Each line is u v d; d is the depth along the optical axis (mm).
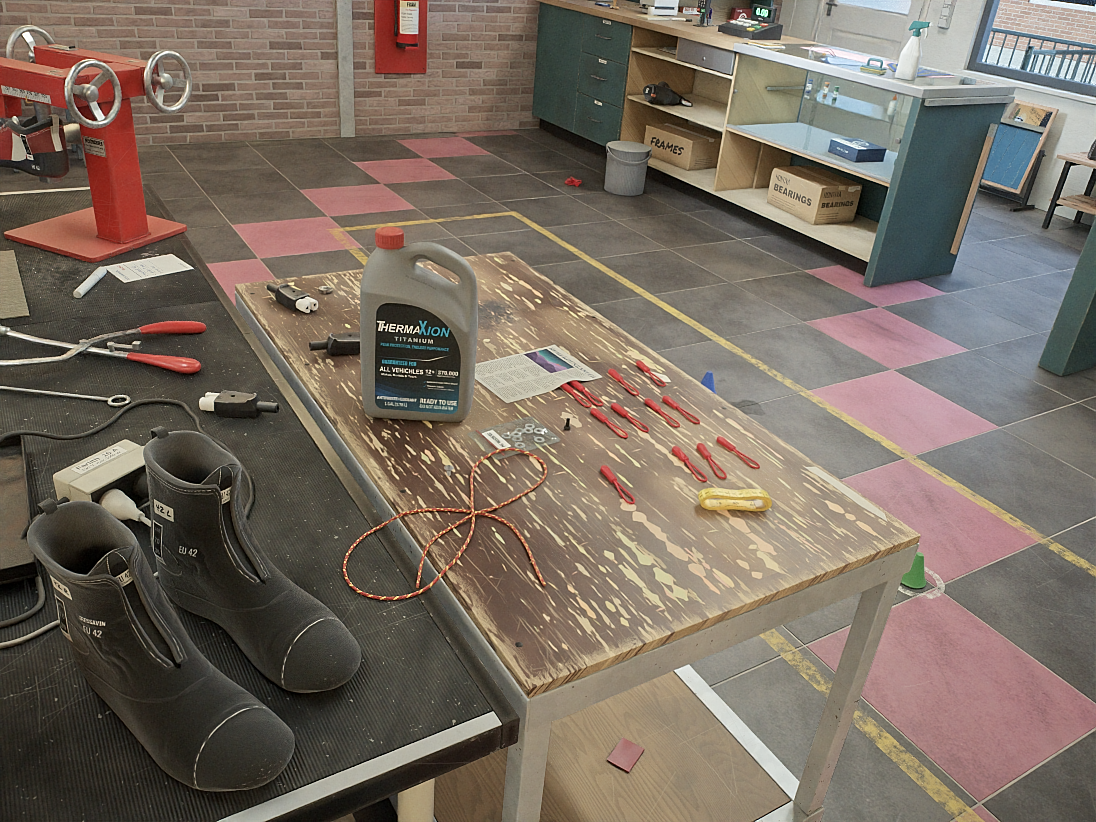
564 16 6315
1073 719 2066
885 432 3187
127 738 883
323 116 6129
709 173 5744
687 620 1084
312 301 1759
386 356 1368
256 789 845
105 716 903
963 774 1903
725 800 1573
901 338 3948
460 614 1098
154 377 1510
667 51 5709
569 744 1650
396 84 6290
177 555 974
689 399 1582
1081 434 3299
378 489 1288
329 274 1947
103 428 1357
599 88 6126
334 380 1533
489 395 1533
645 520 1255
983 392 3540
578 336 1774
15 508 1152
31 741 870
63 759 856
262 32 5689
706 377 3291
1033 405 3476
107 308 1729
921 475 2952
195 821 812
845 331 3964
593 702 1041
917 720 2024
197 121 5733
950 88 4103
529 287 1978
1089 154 5455
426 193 5251
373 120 6322
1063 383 3678
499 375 1599
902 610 2351
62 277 1838
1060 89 5909
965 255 5080
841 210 4975
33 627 999
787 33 7711
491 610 1070
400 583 1113
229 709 859
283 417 1433
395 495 1257
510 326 1789
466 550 1165
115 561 827
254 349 1631
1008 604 2409
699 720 1725
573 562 1162
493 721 939
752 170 5451
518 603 1085
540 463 1360
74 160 5236
